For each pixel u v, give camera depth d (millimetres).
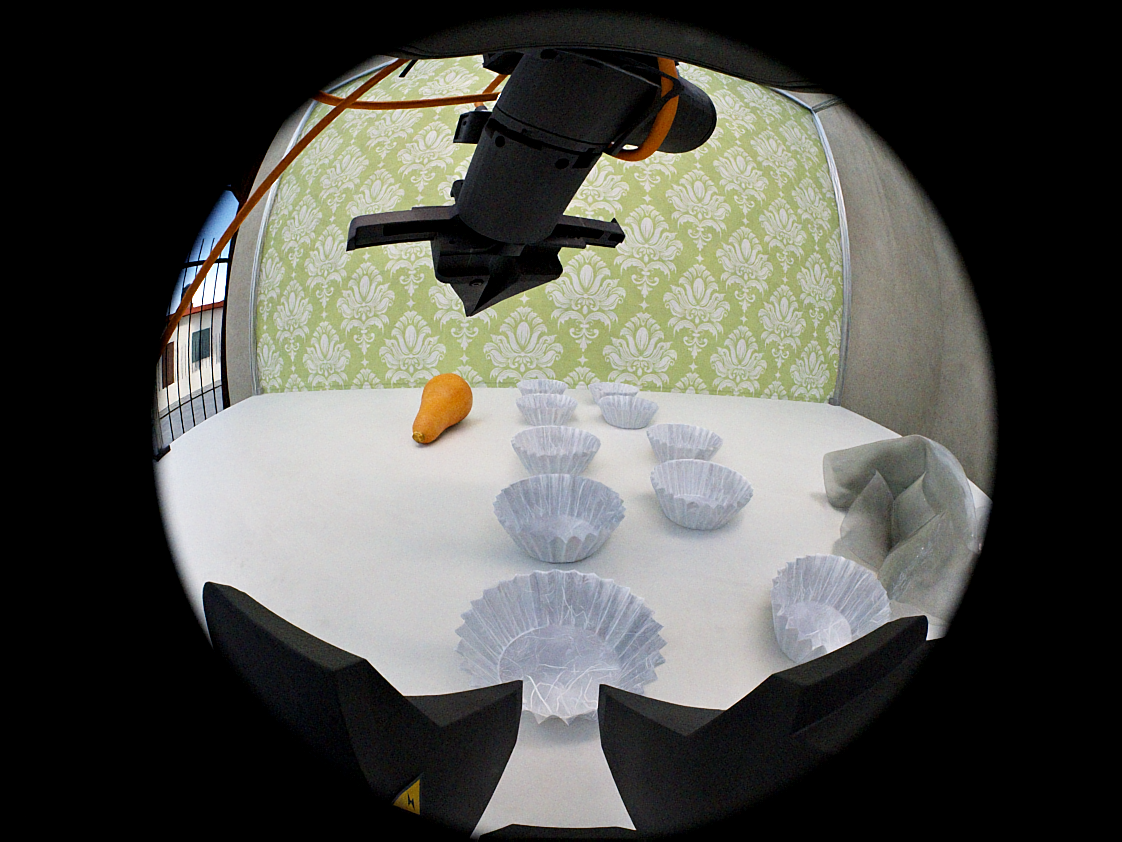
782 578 149
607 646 139
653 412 454
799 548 203
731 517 229
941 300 757
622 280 616
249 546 149
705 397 670
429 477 294
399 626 135
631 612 139
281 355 585
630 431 444
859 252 710
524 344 641
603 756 81
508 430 427
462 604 159
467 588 171
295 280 535
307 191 458
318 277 544
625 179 547
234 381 692
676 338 659
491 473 312
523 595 150
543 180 118
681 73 431
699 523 231
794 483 305
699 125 115
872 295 758
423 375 642
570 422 469
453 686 109
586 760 79
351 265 550
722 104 468
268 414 445
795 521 238
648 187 555
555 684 117
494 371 653
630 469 334
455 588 170
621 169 539
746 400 674
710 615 155
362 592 151
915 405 911
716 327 656
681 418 514
